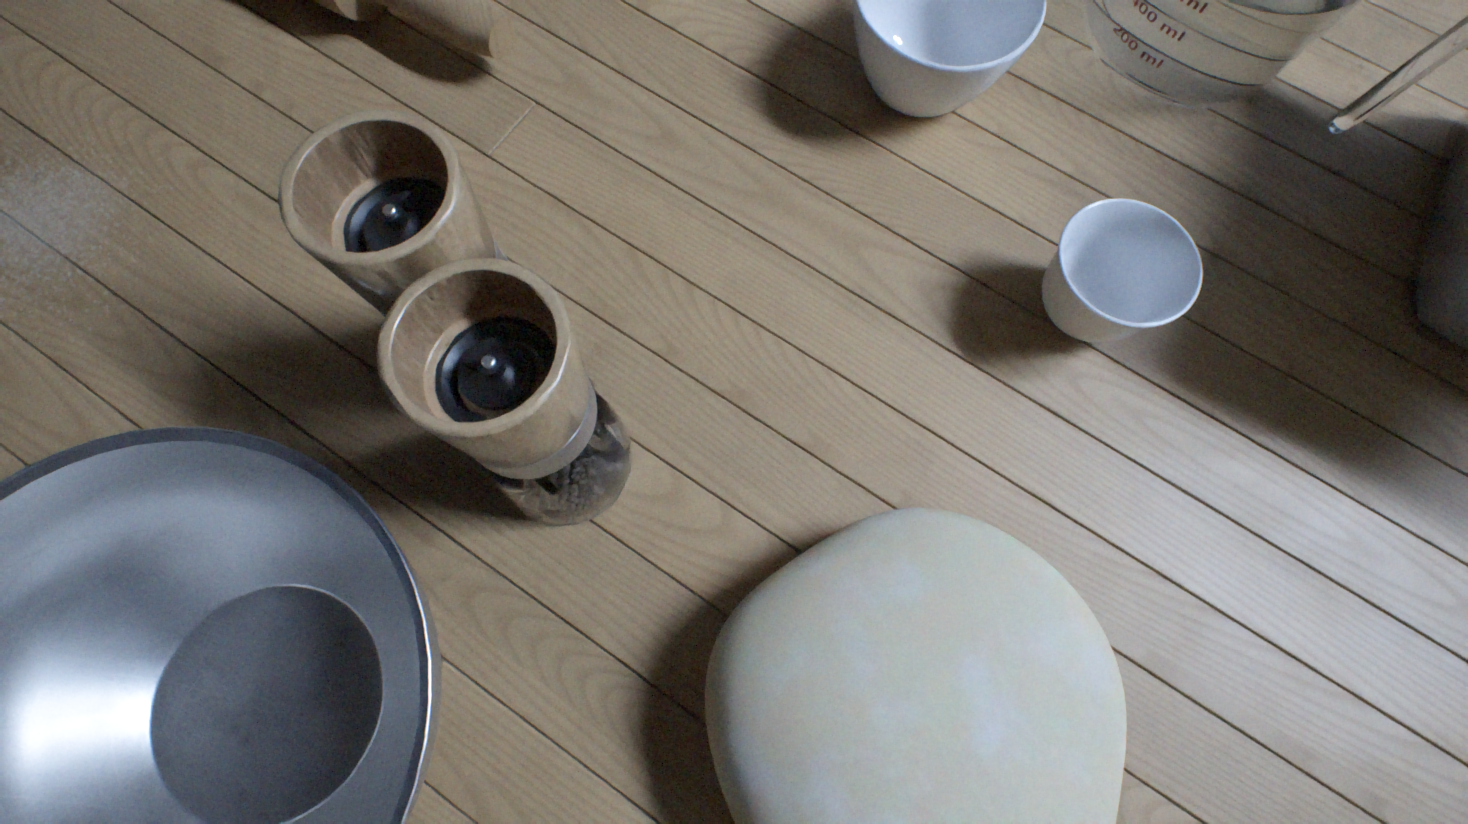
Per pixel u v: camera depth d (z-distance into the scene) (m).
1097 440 0.367
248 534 0.322
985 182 0.407
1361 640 0.339
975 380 0.373
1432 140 0.420
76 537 0.296
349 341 0.373
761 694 0.274
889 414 0.367
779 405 0.367
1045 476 0.359
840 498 0.354
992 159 0.411
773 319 0.381
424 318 0.233
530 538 0.346
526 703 0.325
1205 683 0.332
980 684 0.268
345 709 0.322
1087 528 0.353
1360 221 0.404
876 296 0.386
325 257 0.226
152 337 0.372
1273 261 0.396
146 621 0.320
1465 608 0.344
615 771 0.318
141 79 0.417
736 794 0.274
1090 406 0.370
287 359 0.370
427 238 0.229
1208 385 0.374
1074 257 0.375
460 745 0.320
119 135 0.406
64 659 0.303
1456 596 0.346
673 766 0.319
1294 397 0.373
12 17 0.428
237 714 0.321
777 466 0.358
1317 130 0.421
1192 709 0.329
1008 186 0.406
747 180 0.405
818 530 0.349
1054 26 0.439
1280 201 0.407
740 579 0.342
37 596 0.295
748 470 0.357
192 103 0.413
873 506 0.353
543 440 0.239
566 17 0.435
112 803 0.299
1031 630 0.279
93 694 0.308
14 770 0.285
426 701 0.246
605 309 0.381
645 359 0.373
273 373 0.368
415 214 0.256
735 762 0.274
